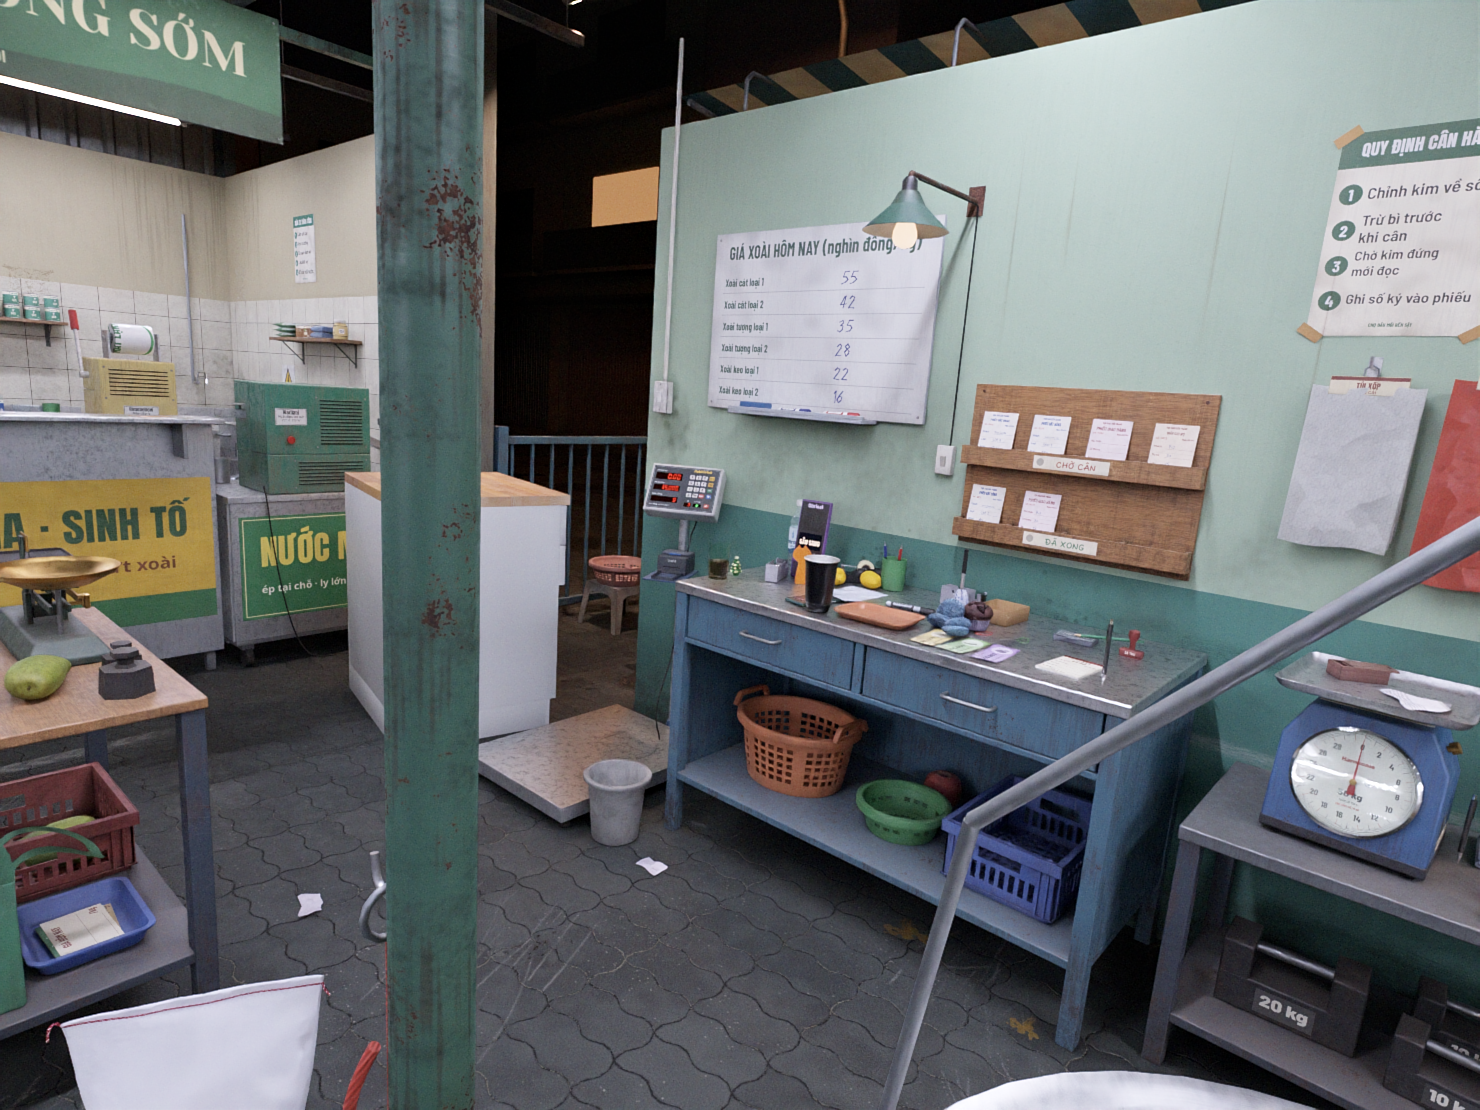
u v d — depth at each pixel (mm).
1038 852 2290
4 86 5306
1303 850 1705
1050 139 2285
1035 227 2334
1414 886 1599
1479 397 1748
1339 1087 1665
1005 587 2497
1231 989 1870
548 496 3246
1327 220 1910
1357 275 1884
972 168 2435
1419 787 1604
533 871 2428
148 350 3506
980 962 2164
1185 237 2098
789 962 2114
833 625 2185
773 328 2938
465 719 500
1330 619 204
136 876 1920
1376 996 1940
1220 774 2170
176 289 6087
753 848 2628
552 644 3381
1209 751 2181
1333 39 1872
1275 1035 1793
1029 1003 2028
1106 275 2227
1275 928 2125
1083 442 2297
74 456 3280
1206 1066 1872
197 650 3719
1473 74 1731
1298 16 1908
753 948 2158
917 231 2274
